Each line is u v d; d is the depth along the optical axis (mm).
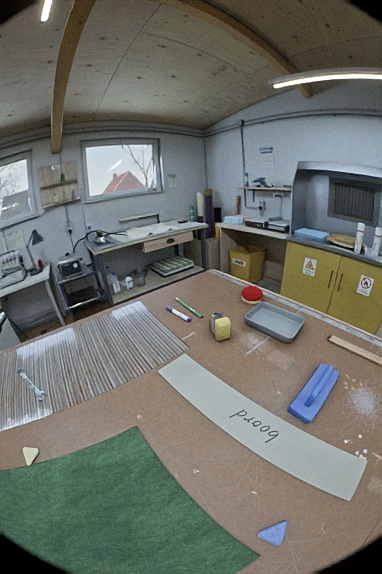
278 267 2490
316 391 275
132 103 1499
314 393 274
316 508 98
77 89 944
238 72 1110
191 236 2270
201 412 330
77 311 2307
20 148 1209
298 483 157
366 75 362
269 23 390
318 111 1235
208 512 139
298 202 1641
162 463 228
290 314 566
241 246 2607
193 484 190
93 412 317
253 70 1054
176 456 242
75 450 225
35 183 1508
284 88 1302
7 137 1031
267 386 369
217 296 751
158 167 2490
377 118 773
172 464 227
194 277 924
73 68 657
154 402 355
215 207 3077
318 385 285
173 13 354
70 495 131
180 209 2884
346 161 1296
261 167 2148
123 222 2396
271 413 304
